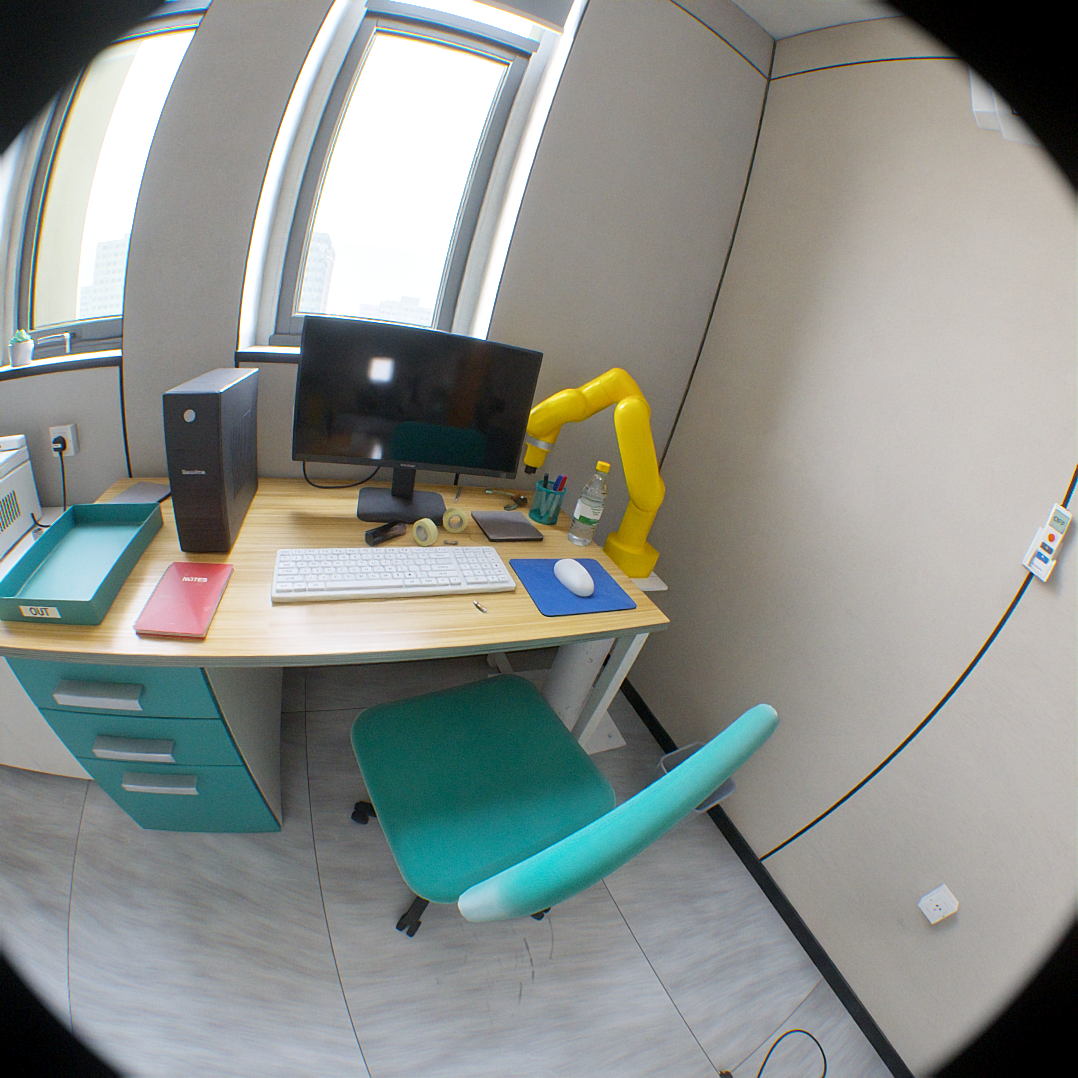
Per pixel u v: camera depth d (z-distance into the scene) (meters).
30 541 0.493
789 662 0.958
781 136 0.698
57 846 0.389
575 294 0.976
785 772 0.918
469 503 1.064
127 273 0.481
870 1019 0.351
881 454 0.714
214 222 0.529
